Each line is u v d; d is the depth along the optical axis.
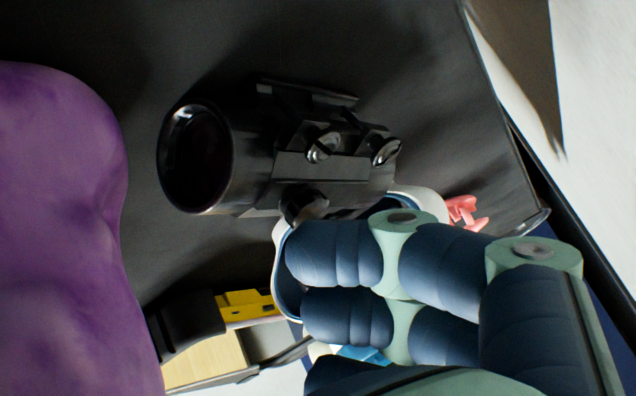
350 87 0.270
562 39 0.416
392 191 0.334
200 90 0.223
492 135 0.416
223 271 0.412
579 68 0.420
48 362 0.138
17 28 0.163
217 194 0.209
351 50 0.244
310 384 0.114
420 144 0.370
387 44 0.253
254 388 2.479
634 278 0.861
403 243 0.099
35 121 0.161
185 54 0.202
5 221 0.151
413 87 0.298
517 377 0.061
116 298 0.164
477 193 0.535
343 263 0.102
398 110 0.313
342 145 0.250
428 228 0.099
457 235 0.096
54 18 0.165
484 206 0.591
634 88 0.328
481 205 0.582
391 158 0.253
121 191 0.203
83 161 0.174
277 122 0.218
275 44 0.219
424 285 0.095
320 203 0.225
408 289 0.099
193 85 0.218
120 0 0.170
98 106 0.180
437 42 0.270
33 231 0.156
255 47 0.215
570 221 2.047
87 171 0.175
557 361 0.062
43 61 0.177
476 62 0.310
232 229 0.353
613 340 1.904
